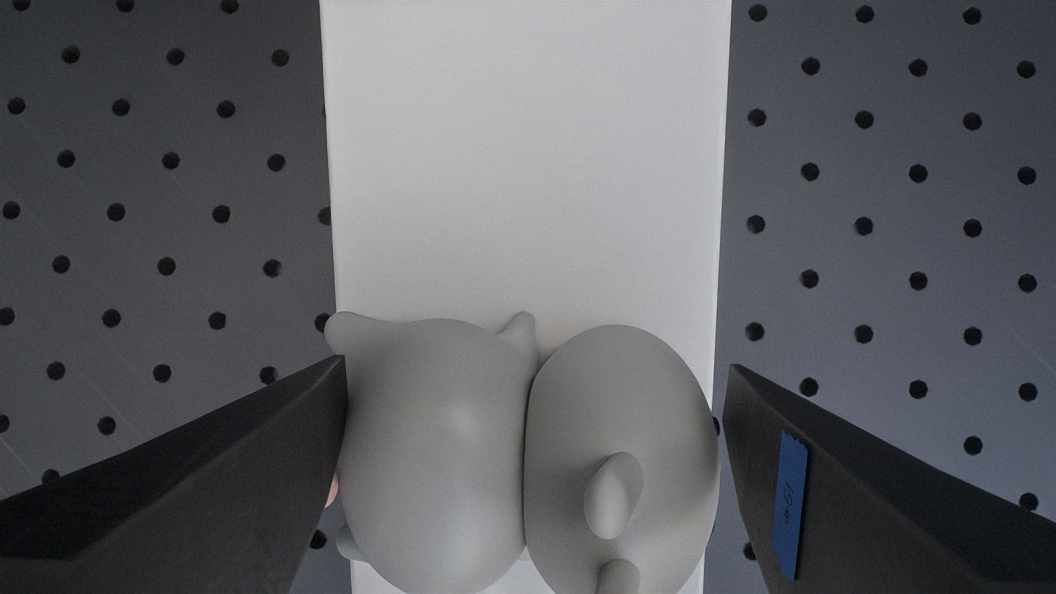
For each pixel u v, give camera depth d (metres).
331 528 0.243
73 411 0.246
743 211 0.245
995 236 0.244
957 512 0.068
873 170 0.245
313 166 0.248
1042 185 0.244
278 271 0.259
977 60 0.246
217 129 0.249
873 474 0.075
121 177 0.249
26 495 0.067
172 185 0.248
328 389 0.103
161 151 0.249
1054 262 0.243
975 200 0.244
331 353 0.245
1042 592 0.051
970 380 0.242
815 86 0.247
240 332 0.246
